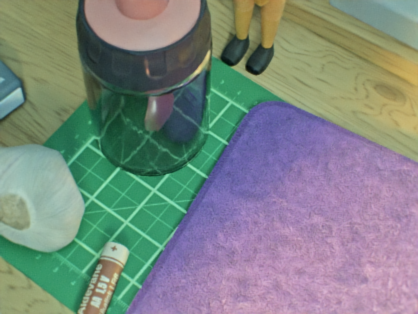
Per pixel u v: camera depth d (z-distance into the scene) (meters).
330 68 0.574
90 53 0.446
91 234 0.516
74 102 0.560
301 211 0.519
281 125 0.546
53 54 0.577
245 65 0.572
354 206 0.521
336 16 0.566
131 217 0.521
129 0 0.425
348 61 0.577
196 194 0.528
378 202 0.522
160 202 0.526
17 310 0.496
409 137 0.550
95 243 0.513
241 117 0.553
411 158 0.544
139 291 0.495
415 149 0.547
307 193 0.524
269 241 0.510
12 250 0.510
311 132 0.544
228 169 0.531
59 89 0.564
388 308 0.492
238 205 0.520
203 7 0.445
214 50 0.580
